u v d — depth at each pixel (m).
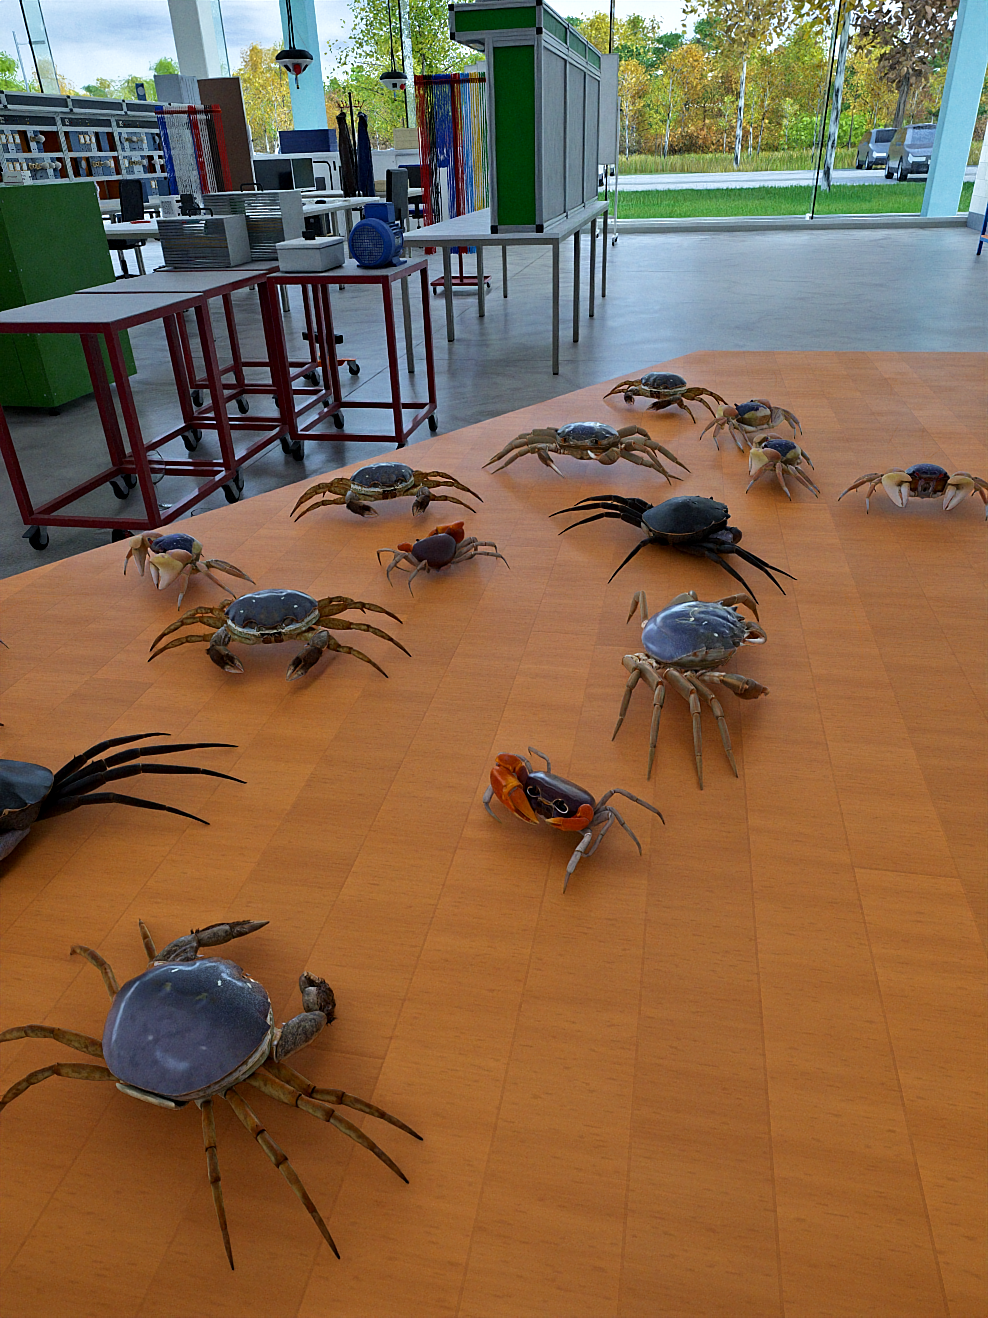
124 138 10.487
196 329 7.005
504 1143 0.275
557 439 0.829
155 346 6.413
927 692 0.490
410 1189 0.264
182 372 3.915
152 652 0.558
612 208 19.093
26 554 3.045
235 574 0.625
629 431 0.852
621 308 7.251
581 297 7.852
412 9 26.214
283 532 0.730
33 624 0.598
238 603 0.533
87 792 0.415
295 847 0.396
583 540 0.695
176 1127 0.283
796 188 23.039
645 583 0.624
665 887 0.368
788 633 0.554
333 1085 0.294
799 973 0.328
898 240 11.276
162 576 0.613
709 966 0.332
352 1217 0.257
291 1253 0.250
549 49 4.667
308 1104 0.265
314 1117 0.285
